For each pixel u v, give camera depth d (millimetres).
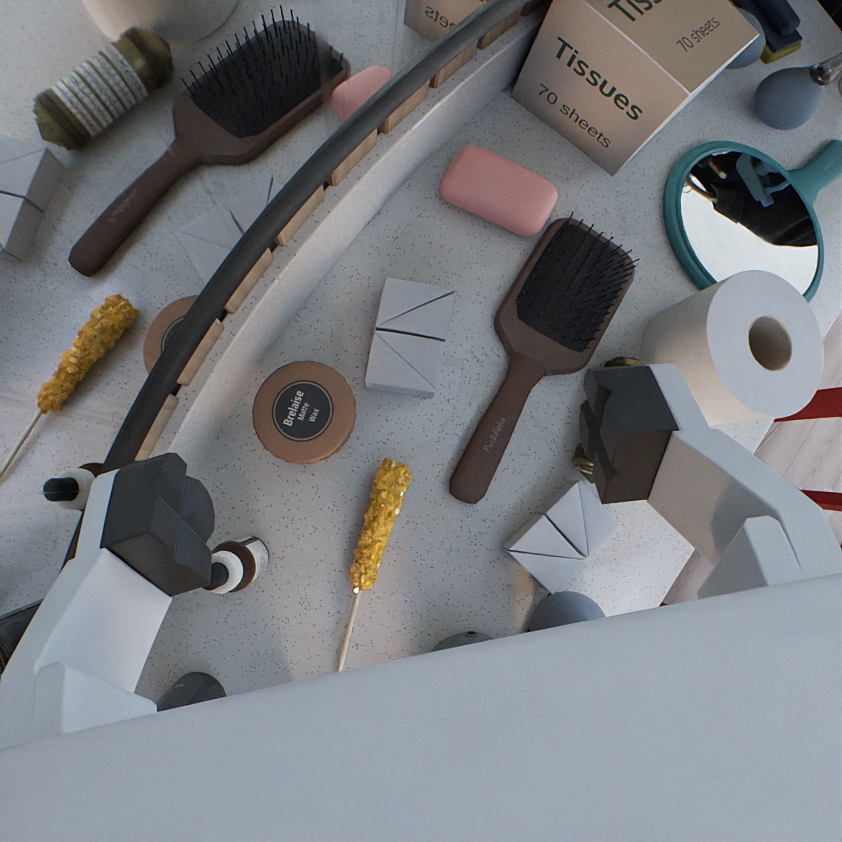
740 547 66
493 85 250
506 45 211
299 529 333
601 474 81
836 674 50
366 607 370
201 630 321
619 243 353
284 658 354
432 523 372
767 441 1393
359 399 322
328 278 284
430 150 265
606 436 74
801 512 67
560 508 383
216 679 335
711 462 69
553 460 394
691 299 333
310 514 333
